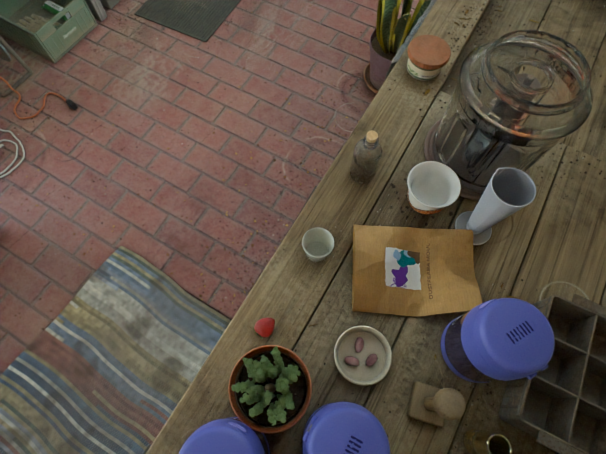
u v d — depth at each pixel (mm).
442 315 549
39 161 1684
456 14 777
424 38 692
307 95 1811
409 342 536
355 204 617
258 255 1513
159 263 1504
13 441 1266
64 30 1857
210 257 1512
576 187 626
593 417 490
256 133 1730
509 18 814
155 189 1627
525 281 567
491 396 508
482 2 790
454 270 571
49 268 1498
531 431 469
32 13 2015
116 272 1481
